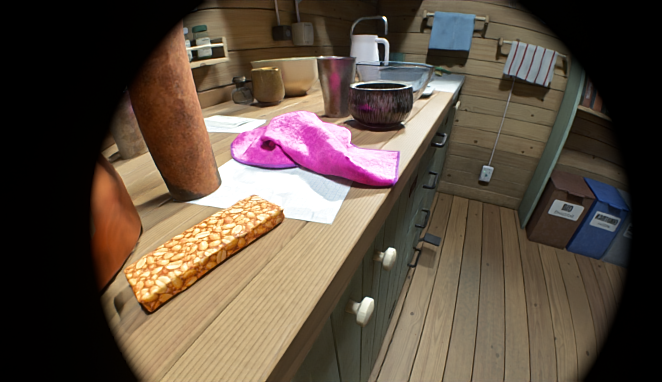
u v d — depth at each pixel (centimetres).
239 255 17.2
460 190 188.3
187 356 11.2
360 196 23.8
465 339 99.2
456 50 135.5
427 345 97.5
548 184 136.2
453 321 106.3
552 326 102.3
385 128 42.1
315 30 92.9
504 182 170.2
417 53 145.3
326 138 27.3
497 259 136.9
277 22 73.8
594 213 121.8
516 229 159.4
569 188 123.9
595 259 135.3
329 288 15.8
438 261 135.8
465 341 98.4
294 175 27.2
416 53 145.5
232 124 44.2
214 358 11.3
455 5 120.7
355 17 117.7
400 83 42.8
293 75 60.7
